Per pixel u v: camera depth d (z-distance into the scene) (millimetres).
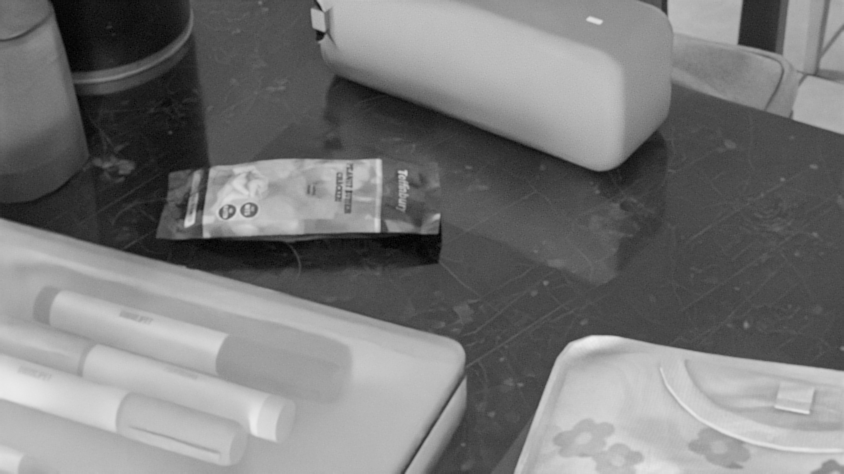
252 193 874
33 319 843
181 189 896
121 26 967
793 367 767
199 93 971
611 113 880
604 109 880
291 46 1001
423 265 861
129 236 885
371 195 877
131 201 905
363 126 944
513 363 810
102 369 789
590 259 860
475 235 876
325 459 771
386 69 948
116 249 878
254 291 852
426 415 788
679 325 824
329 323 833
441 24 910
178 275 862
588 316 831
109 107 965
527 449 738
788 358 806
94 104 967
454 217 887
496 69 905
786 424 736
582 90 881
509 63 898
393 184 885
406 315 836
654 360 771
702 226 875
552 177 907
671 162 913
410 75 941
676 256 859
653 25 889
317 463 769
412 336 825
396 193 880
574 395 763
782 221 876
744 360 772
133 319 808
